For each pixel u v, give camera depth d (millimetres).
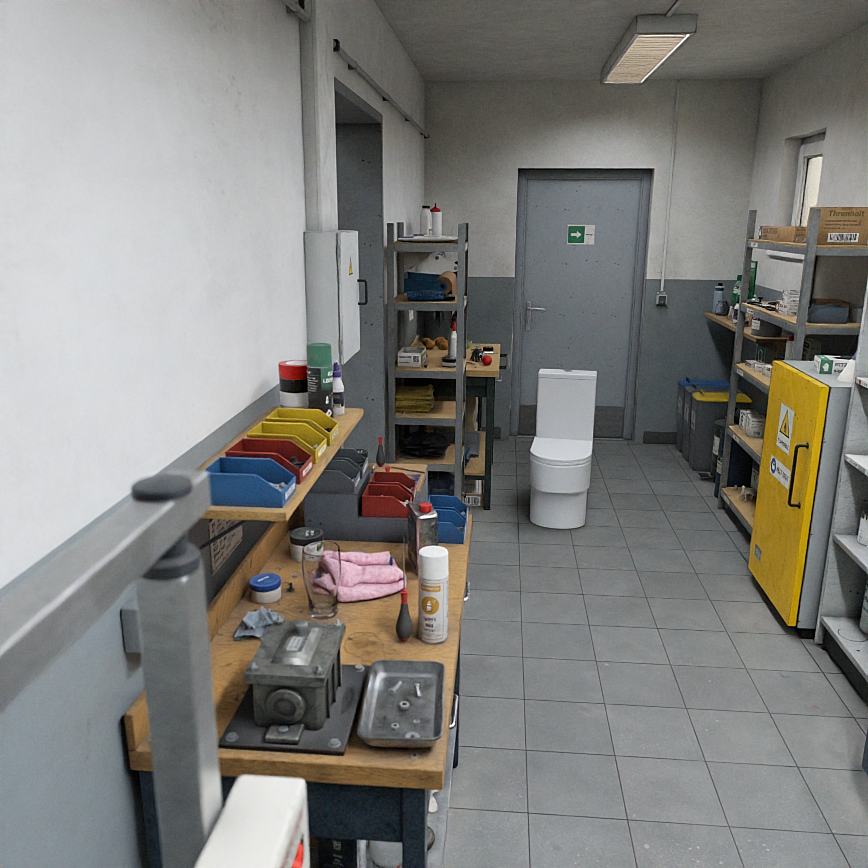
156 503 628
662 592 3898
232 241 1858
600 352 6393
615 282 6239
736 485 4914
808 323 3779
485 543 4463
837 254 3647
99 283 1255
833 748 2763
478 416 5942
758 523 3878
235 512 1441
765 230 4414
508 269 6172
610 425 6542
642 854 2299
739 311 4684
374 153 3938
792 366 3592
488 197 6044
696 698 3044
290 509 1462
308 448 1704
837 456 3234
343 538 2249
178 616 658
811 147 4938
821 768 2666
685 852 2308
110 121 1275
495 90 5842
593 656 3329
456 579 2018
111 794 1345
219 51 1740
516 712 2951
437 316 6007
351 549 2193
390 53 4183
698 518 4854
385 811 1374
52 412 1135
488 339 6329
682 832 2382
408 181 5093
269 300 2164
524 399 6548
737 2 3639
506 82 5821
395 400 4441
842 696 3063
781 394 3611
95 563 520
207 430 1736
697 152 5835
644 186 6021
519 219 6163
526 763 2680
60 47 1128
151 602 656
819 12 3807
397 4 3714
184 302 1591
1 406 1019
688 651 3372
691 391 5816
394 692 1498
